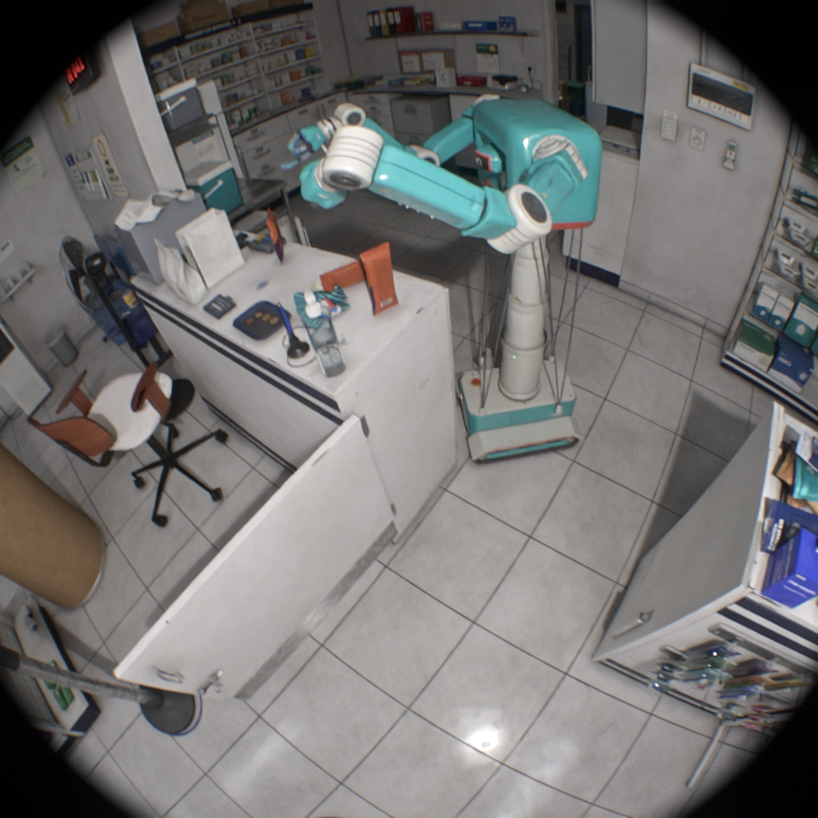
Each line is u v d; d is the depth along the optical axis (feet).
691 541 3.094
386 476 4.508
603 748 3.552
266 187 6.499
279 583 3.502
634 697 3.869
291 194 12.712
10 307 7.470
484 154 3.227
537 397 5.748
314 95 11.338
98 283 5.397
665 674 2.775
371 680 4.515
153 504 6.341
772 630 1.700
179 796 3.410
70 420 3.648
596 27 4.333
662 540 4.273
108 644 4.836
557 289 8.303
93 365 9.019
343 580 4.532
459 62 10.540
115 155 4.884
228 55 8.472
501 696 4.215
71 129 5.214
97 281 5.328
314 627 4.505
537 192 2.091
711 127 4.426
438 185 1.706
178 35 7.185
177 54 7.154
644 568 4.441
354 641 4.840
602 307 7.860
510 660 4.475
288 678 4.582
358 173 1.519
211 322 4.002
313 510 3.441
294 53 10.018
